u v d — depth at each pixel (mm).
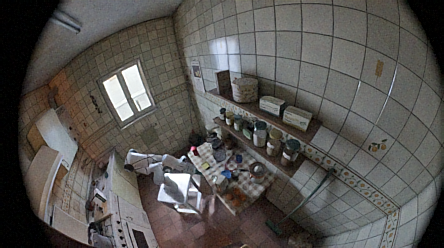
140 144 1878
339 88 389
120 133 1525
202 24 858
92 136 1125
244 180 1144
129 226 810
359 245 271
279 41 501
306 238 820
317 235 953
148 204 1585
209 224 1394
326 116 508
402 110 147
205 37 939
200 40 1027
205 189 1127
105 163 1369
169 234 1230
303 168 801
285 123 560
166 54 1513
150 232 1111
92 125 1082
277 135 689
